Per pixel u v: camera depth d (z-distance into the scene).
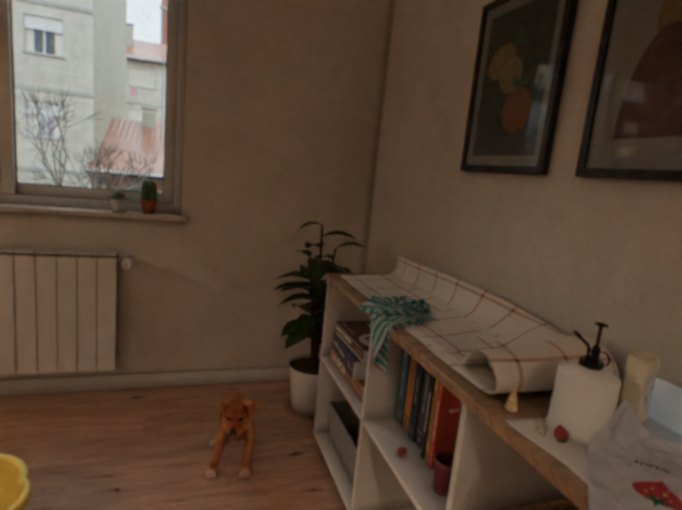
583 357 0.804
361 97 2.415
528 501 1.032
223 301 2.406
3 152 2.058
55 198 2.154
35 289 2.020
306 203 2.438
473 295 1.417
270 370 2.553
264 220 2.387
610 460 0.731
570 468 0.700
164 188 2.320
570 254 1.209
